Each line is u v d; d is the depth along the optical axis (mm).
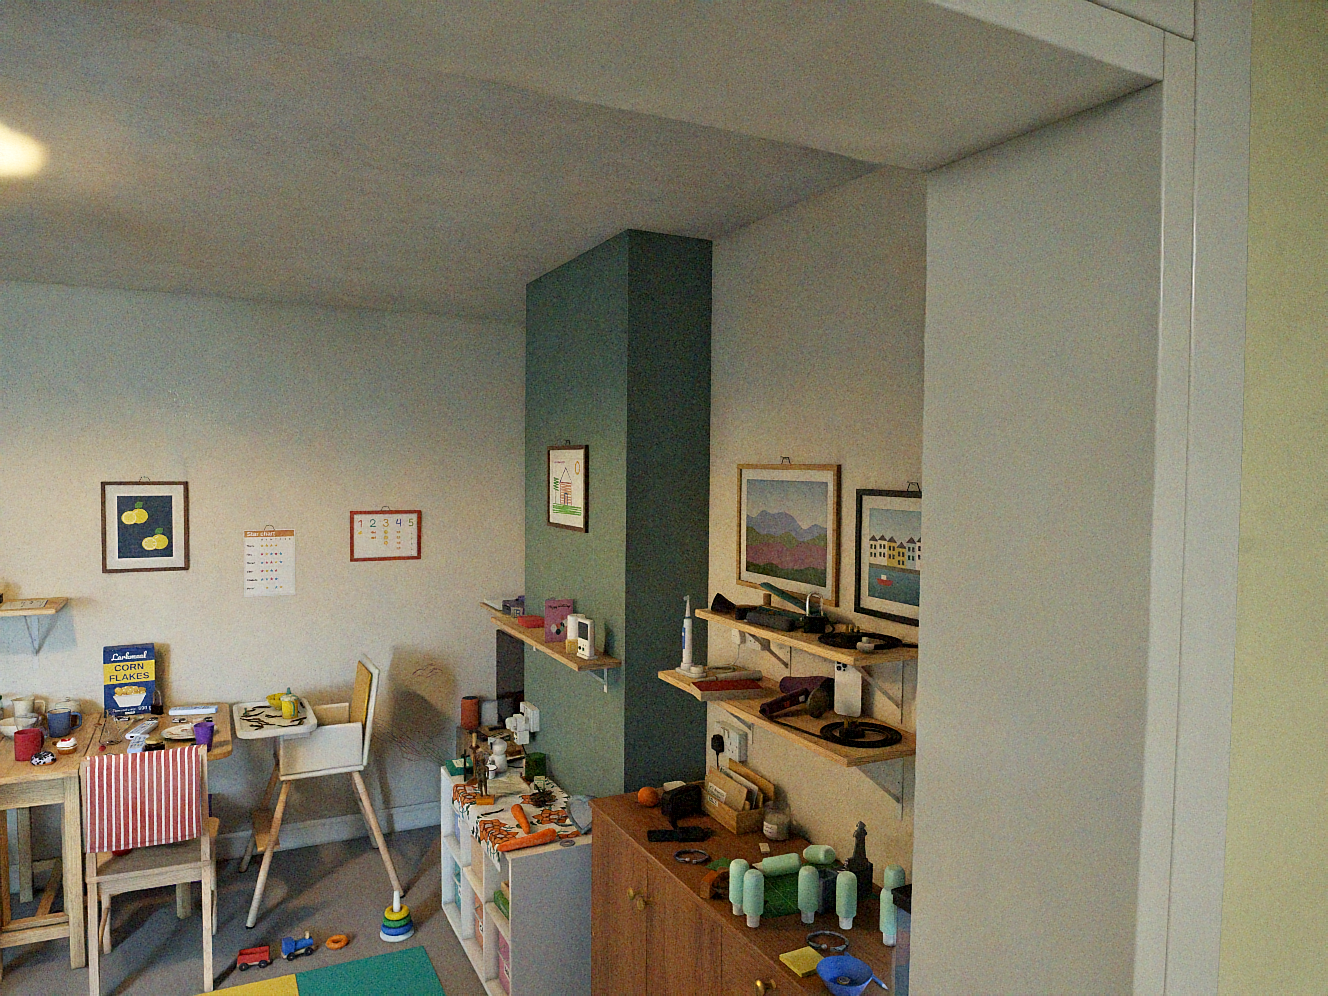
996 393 582
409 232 2838
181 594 3943
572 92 503
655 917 2341
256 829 3699
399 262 3269
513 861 2726
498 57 460
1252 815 568
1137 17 465
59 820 3759
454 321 4449
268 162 2170
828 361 2374
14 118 1877
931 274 634
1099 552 515
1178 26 479
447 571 4483
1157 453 484
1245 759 561
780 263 2568
